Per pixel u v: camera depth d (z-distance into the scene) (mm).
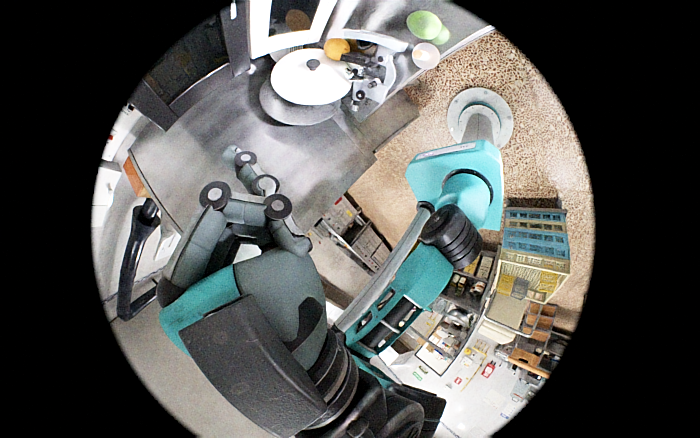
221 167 312
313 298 55
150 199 259
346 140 483
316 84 250
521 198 527
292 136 398
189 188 268
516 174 475
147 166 154
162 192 212
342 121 464
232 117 290
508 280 593
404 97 600
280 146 387
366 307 367
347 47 172
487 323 666
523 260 414
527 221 438
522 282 468
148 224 271
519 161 403
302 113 322
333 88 268
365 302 367
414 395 63
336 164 480
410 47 127
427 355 3700
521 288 471
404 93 598
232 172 333
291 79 228
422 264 228
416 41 105
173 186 234
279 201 54
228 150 64
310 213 464
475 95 351
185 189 261
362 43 142
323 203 479
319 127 431
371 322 229
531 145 265
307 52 200
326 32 154
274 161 388
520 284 455
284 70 212
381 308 258
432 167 321
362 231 3178
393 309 236
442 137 793
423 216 439
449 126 653
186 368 375
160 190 206
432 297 217
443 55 109
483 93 304
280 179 406
